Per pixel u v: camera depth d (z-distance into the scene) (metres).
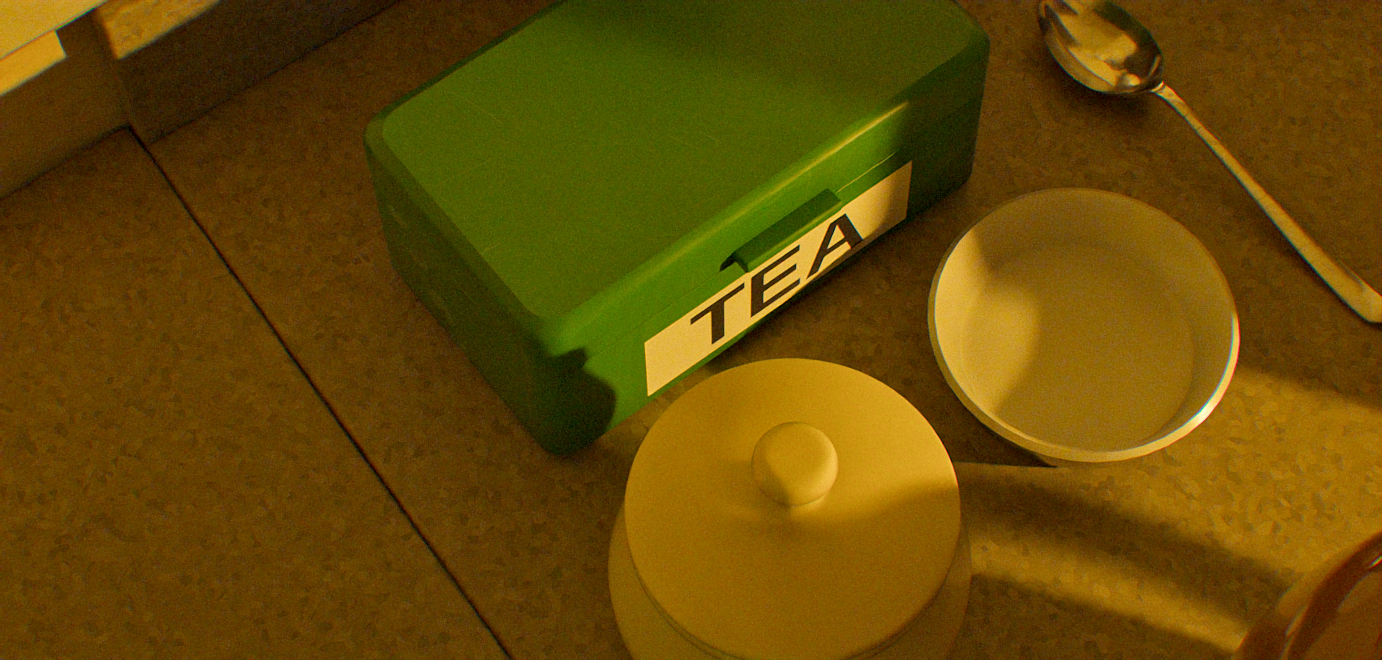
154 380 0.645
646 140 0.602
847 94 0.608
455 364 0.646
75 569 0.617
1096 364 0.638
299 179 0.677
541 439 0.625
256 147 0.683
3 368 0.648
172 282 0.661
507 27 0.703
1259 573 0.610
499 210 0.593
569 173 0.598
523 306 0.579
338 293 0.658
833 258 0.645
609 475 0.628
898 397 0.561
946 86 0.615
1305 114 0.683
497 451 0.633
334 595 0.612
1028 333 0.643
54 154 0.681
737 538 0.536
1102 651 0.600
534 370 0.591
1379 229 0.662
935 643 0.554
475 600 0.612
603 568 0.615
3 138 0.662
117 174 0.680
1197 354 0.635
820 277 0.649
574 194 0.595
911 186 0.645
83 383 0.645
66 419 0.640
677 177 0.597
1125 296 0.648
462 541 0.619
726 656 0.533
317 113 0.689
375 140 0.605
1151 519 0.619
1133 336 0.642
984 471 0.627
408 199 0.600
